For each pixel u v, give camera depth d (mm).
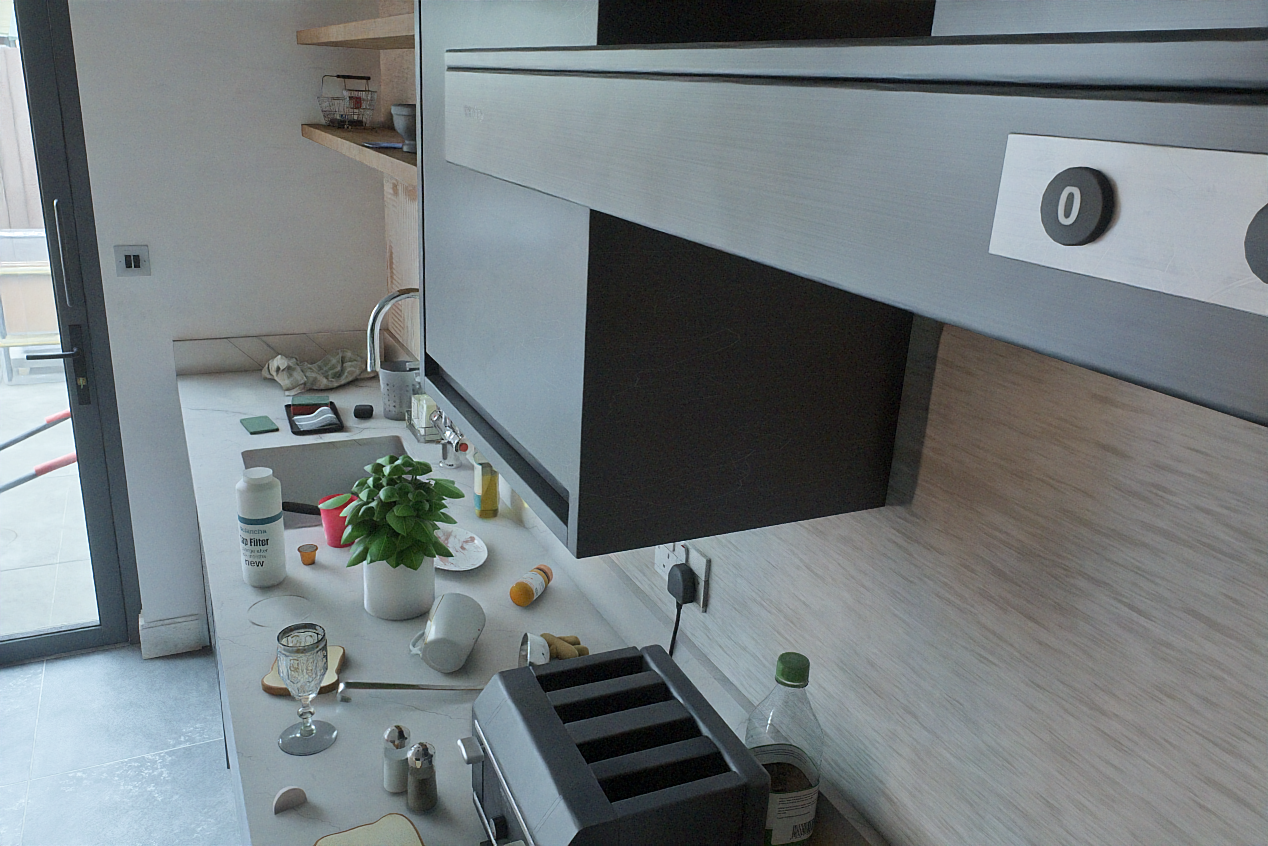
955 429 915
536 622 1645
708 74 367
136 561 3059
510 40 889
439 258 1175
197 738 2718
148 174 2664
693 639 1428
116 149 2613
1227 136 193
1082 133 223
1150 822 766
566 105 485
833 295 895
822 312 896
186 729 2752
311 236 2903
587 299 786
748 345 871
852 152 295
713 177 368
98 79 2546
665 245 802
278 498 1675
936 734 978
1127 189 213
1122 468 758
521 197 903
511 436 1049
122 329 2756
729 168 357
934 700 976
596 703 1141
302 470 2388
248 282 2865
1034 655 855
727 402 880
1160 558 736
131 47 2556
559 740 1058
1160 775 754
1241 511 677
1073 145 224
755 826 1035
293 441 2380
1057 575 824
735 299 849
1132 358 217
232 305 2865
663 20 741
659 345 830
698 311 836
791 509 955
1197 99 199
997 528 880
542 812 984
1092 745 809
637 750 1094
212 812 2453
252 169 2775
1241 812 698
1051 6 472
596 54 449
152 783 2539
